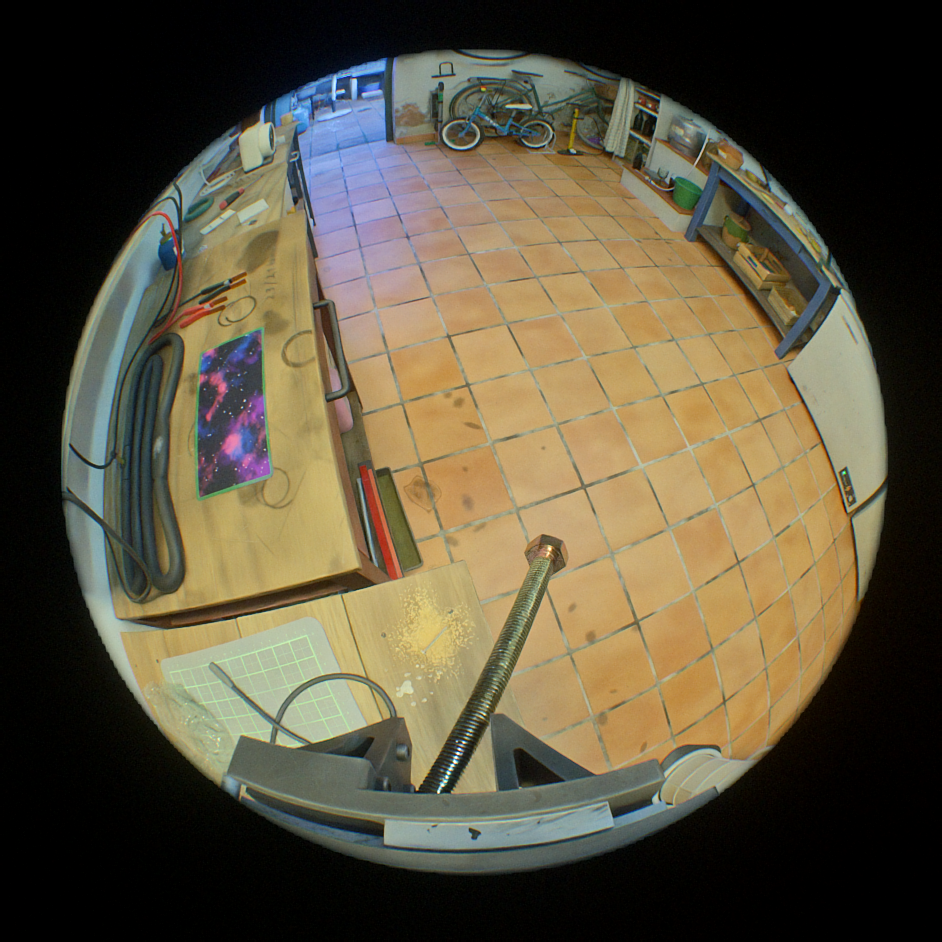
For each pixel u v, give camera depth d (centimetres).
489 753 37.3
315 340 59.0
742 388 167.9
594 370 165.0
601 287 186.2
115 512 44.9
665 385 164.4
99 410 49.1
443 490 142.2
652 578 132.1
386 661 41.2
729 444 154.8
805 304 178.7
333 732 36.9
